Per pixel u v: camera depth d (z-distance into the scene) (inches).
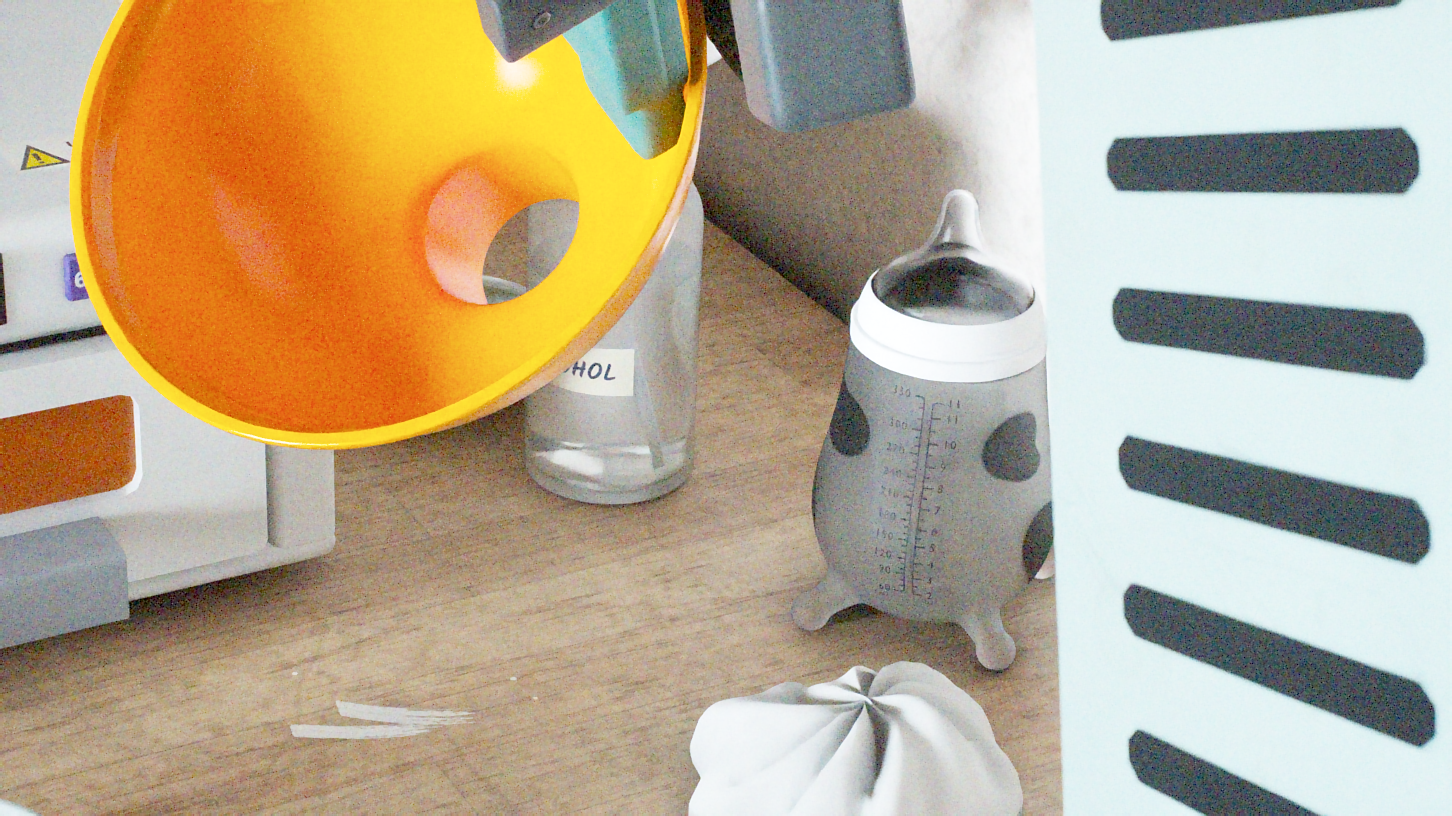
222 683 38.28
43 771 36.40
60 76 40.34
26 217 36.39
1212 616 5.32
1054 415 6.09
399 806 36.08
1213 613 5.32
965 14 44.88
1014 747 37.76
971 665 39.42
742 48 19.42
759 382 46.35
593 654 39.26
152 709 37.69
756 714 35.97
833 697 36.10
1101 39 5.67
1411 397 4.53
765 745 35.63
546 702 38.21
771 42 18.77
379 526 41.96
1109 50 5.64
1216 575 5.31
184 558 38.84
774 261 51.40
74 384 37.00
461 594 40.44
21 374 36.58
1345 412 4.75
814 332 47.99
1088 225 5.81
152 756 36.78
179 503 38.46
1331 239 4.76
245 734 37.29
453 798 36.27
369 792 36.31
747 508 42.85
